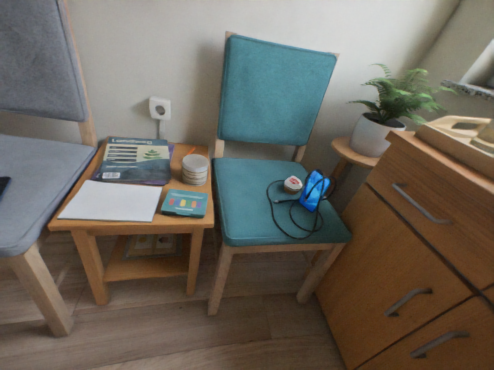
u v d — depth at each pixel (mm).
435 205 559
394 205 655
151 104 886
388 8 862
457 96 865
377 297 702
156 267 867
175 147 977
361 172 1250
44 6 656
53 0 656
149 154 873
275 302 1023
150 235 952
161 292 968
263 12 801
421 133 630
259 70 816
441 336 508
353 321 792
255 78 825
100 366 776
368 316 733
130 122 958
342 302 843
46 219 615
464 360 508
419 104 821
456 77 874
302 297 1008
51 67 719
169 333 866
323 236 734
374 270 712
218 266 759
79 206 633
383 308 683
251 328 927
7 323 826
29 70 721
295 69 842
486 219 477
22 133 935
